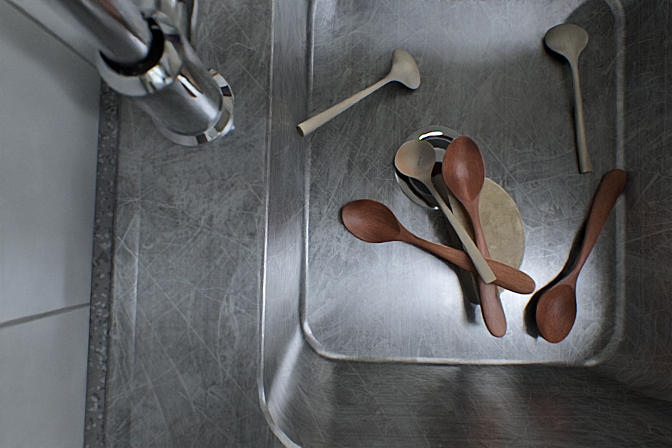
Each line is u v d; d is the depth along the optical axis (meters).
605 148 0.435
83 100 0.244
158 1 0.195
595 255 0.431
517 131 0.435
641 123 0.411
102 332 0.257
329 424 0.295
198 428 0.253
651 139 0.399
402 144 0.432
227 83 0.256
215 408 0.254
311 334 0.426
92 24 0.142
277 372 0.299
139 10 0.180
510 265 0.404
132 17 0.156
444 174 0.392
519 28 0.439
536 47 0.439
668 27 0.384
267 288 0.265
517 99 0.437
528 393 0.359
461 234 0.390
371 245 0.430
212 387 0.254
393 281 0.429
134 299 0.255
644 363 0.389
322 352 0.424
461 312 0.428
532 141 0.435
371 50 0.437
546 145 0.435
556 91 0.437
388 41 0.438
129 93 0.184
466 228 0.402
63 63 0.225
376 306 0.428
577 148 0.432
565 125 0.436
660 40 0.392
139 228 0.257
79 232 0.244
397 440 0.277
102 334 0.257
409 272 0.429
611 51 0.439
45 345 0.217
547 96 0.437
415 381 0.378
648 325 0.396
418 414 0.315
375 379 0.381
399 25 0.439
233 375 0.254
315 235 0.430
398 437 0.281
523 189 0.433
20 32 0.194
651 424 0.309
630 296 0.419
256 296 0.256
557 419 0.313
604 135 0.436
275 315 0.294
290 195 0.347
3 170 0.186
